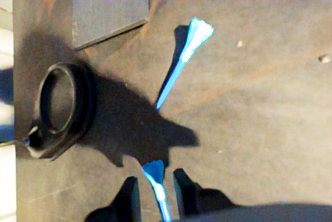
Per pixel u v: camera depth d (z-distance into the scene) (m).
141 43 0.174
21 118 0.329
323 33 0.099
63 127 0.225
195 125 0.139
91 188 0.206
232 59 0.126
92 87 0.209
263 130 0.113
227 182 0.124
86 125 0.212
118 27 0.171
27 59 0.327
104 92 0.202
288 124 0.106
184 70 0.147
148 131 0.164
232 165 0.122
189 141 0.141
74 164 0.227
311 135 0.100
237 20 0.125
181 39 0.150
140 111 0.171
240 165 0.120
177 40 0.152
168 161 0.151
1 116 0.408
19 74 0.345
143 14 0.154
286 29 0.109
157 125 0.159
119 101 0.187
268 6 0.115
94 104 0.208
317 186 0.098
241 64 0.122
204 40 0.132
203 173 0.133
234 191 0.121
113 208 0.072
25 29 0.340
